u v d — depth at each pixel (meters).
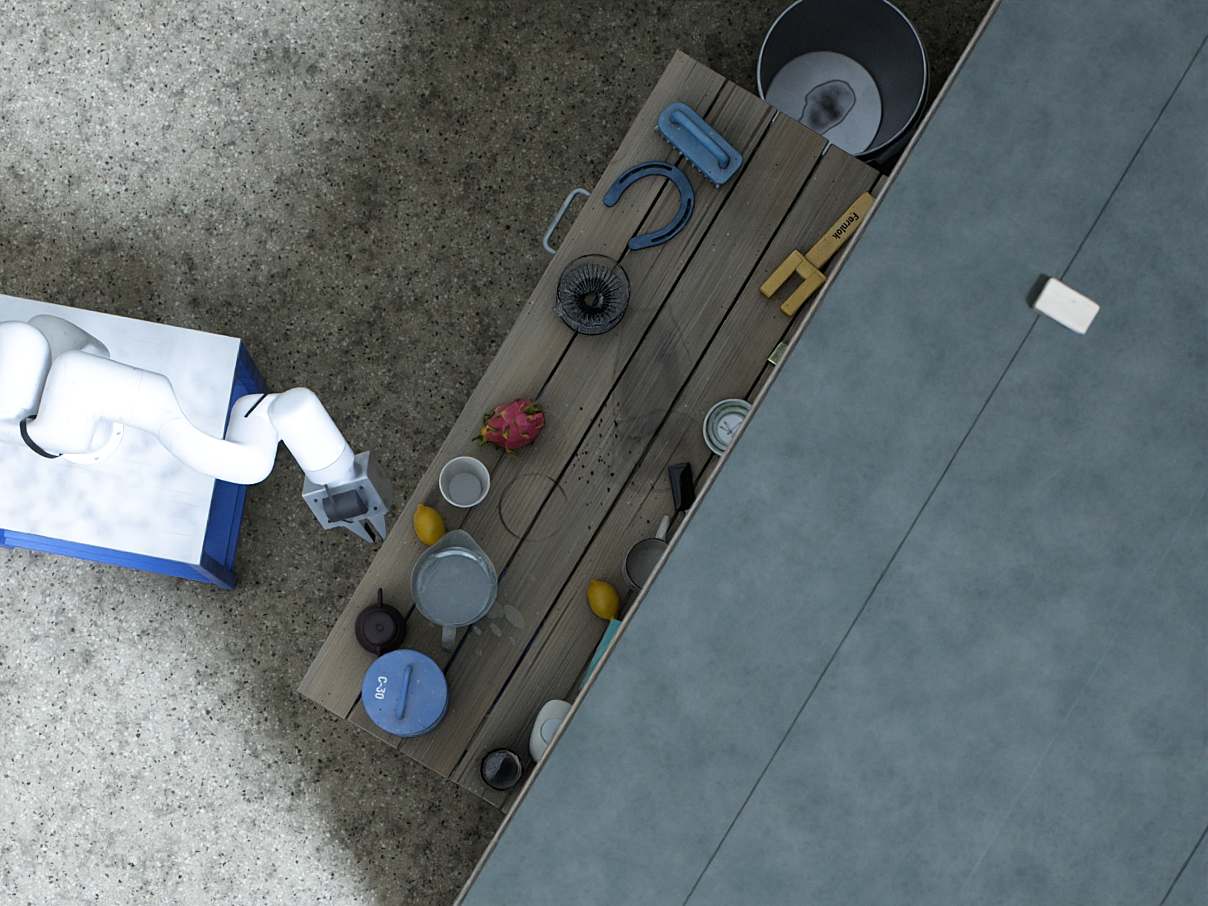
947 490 3.063
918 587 3.060
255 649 5.171
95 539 4.494
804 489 3.104
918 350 3.089
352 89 5.123
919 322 3.092
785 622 3.095
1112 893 2.979
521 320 4.343
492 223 5.135
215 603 5.167
